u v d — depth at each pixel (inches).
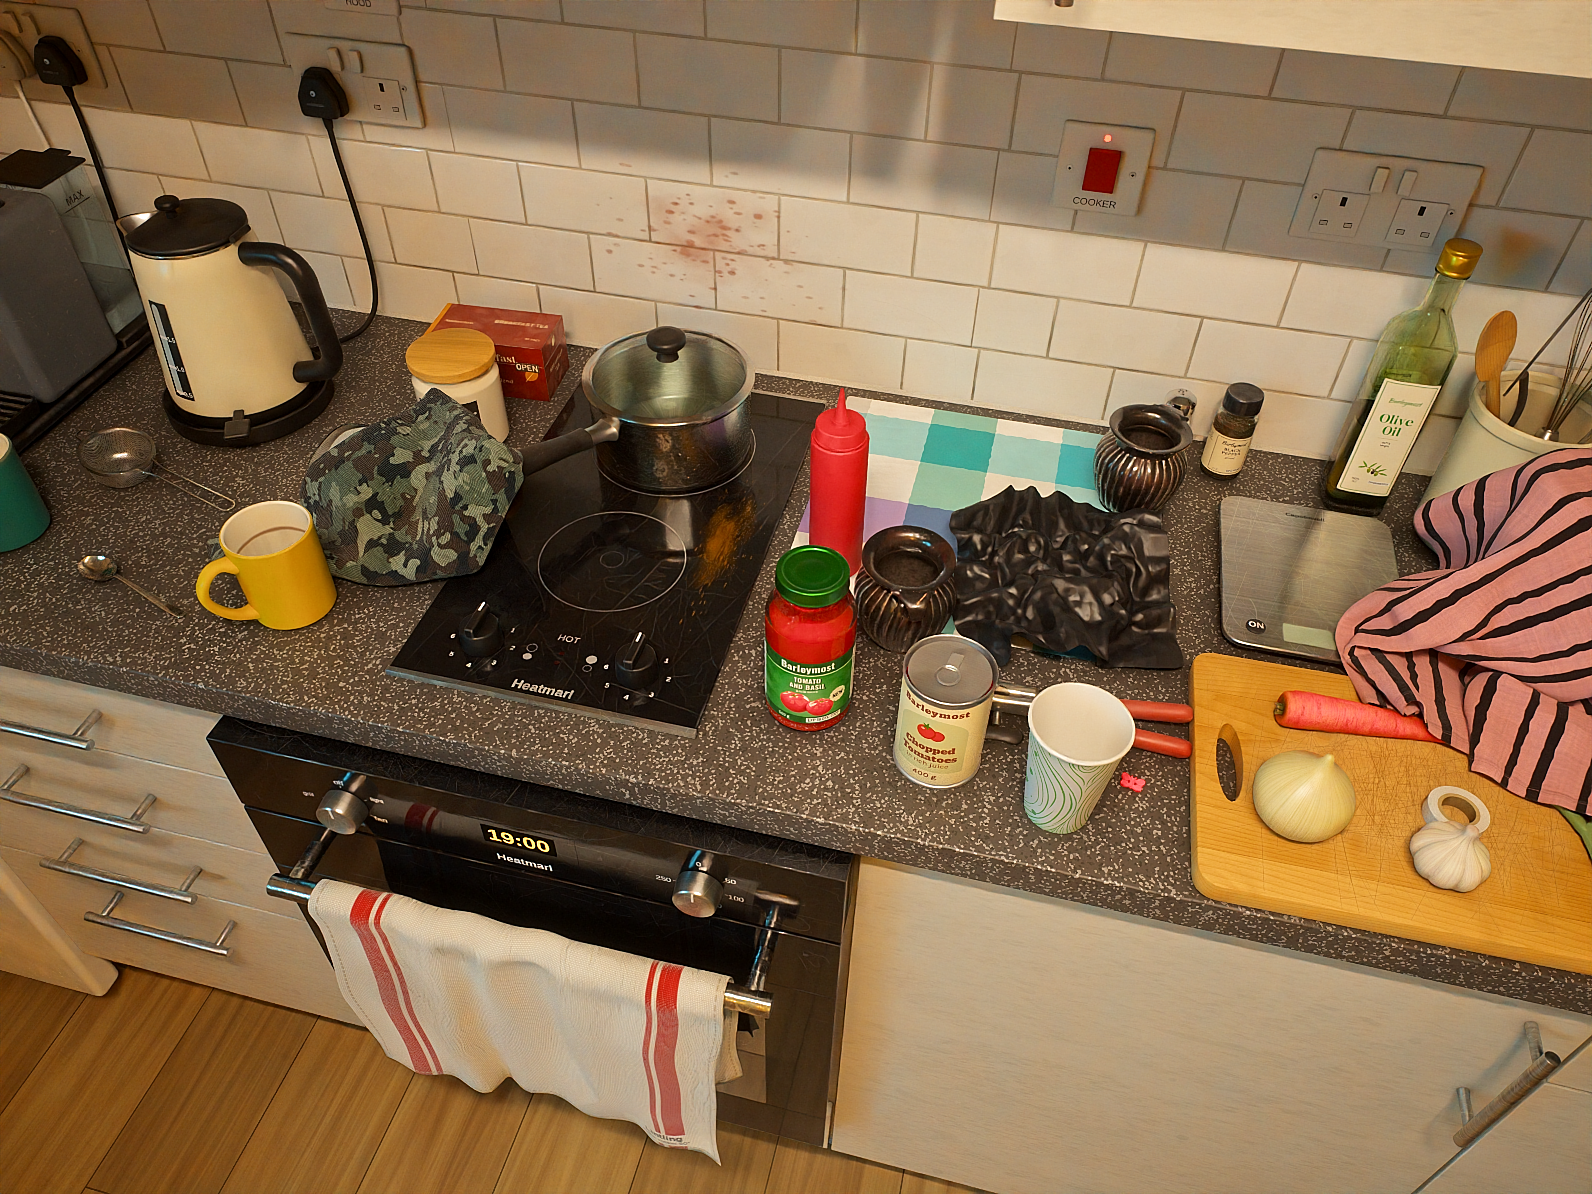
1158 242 45.75
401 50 47.53
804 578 35.52
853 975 44.90
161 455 49.51
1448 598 38.94
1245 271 45.70
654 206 50.05
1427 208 42.02
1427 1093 40.66
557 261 53.20
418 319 57.39
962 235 47.54
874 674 41.20
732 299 52.32
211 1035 67.79
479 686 40.19
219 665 41.05
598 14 44.92
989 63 42.66
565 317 55.27
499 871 42.58
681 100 46.49
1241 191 43.62
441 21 46.65
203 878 53.68
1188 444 44.88
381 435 45.19
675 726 39.06
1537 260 42.75
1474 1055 38.32
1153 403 50.75
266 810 43.93
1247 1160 47.61
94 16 50.30
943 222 47.35
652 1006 40.64
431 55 47.76
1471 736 37.74
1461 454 43.90
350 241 55.26
